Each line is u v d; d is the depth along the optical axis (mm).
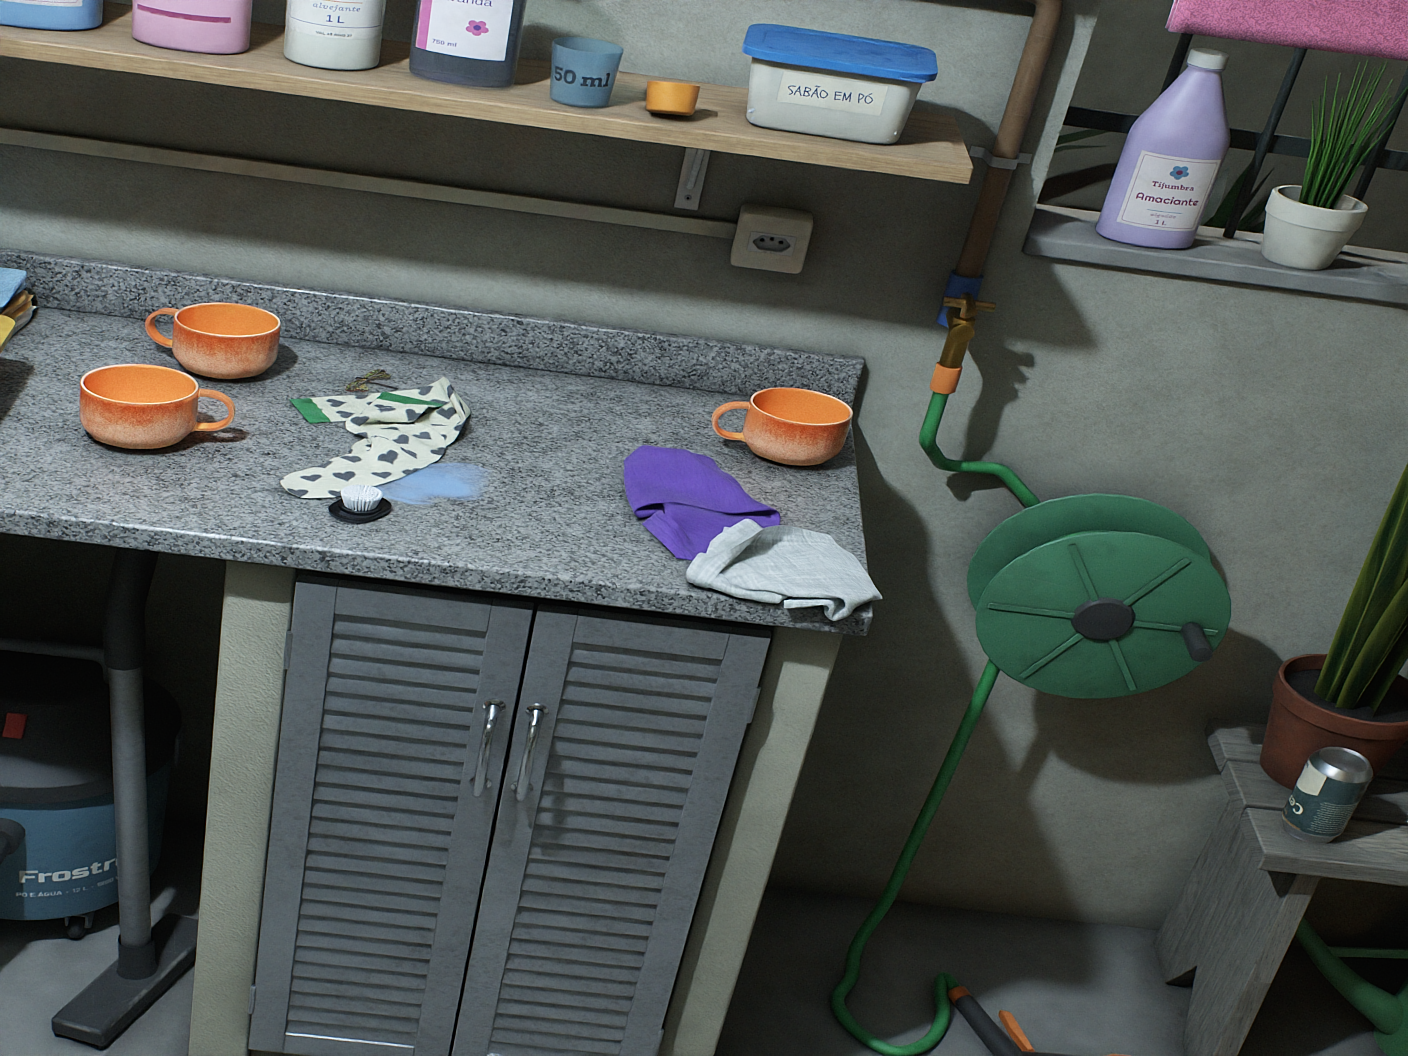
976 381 2147
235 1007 2060
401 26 1933
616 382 2129
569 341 2109
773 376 2127
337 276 2092
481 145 2003
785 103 1756
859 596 1709
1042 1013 2427
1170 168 2002
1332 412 2159
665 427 2033
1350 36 1549
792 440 1942
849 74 1733
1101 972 2519
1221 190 4698
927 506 2242
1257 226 4677
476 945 1974
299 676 1781
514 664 1767
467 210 2044
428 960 2000
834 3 1910
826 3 1910
